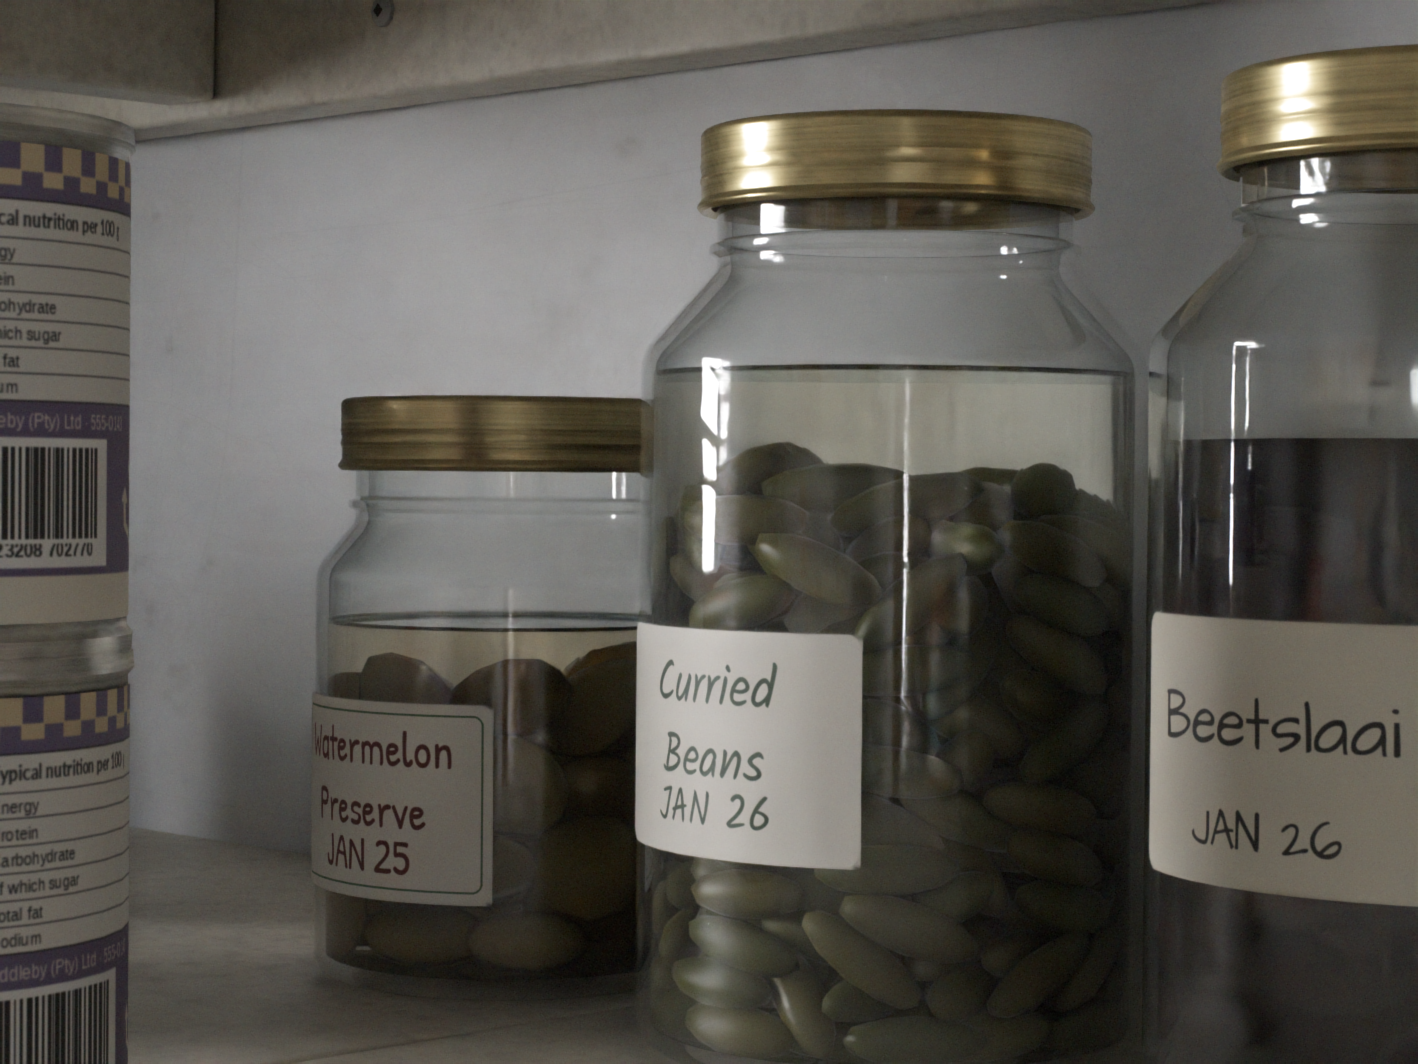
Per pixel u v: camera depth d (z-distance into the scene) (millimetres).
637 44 728
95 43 820
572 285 778
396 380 829
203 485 894
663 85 753
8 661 432
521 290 792
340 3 811
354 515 843
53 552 438
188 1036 574
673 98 751
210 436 891
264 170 872
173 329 904
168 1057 553
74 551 442
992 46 678
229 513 885
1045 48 667
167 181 906
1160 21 644
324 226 852
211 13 848
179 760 903
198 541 896
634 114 761
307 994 622
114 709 456
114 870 456
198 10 844
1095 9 641
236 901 757
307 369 858
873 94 703
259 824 875
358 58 806
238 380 881
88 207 444
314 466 855
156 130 882
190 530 899
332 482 850
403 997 620
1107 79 655
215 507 890
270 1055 556
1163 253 644
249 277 877
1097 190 657
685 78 748
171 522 906
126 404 460
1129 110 650
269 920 725
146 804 916
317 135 854
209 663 892
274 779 870
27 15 804
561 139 780
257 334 874
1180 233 641
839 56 711
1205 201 636
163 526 909
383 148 833
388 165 831
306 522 858
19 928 436
